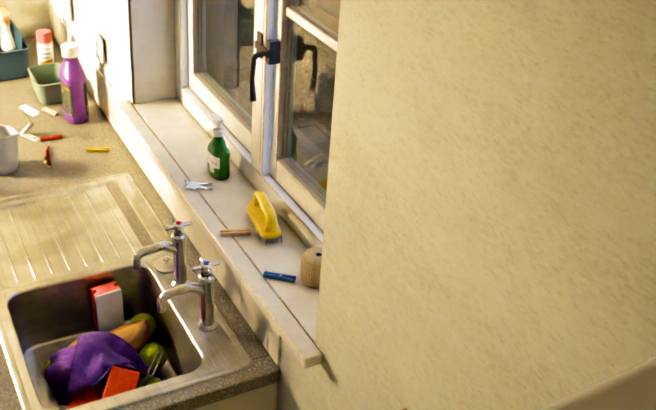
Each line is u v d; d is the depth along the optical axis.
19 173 2.539
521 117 0.999
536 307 1.046
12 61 3.076
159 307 1.884
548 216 0.992
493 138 1.055
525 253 1.045
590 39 0.873
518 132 1.009
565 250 0.977
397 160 1.270
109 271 2.156
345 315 1.540
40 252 2.208
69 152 2.670
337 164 1.445
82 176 2.548
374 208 1.362
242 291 1.999
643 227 0.862
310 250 1.838
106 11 2.633
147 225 2.341
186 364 2.019
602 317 0.943
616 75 0.852
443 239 1.203
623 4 0.823
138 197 2.463
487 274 1.125
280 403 1.944
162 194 2.450
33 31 3.494
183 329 1.998
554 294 1.011
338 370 1.617
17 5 3.406
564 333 1.008
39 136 2.750
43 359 2.098
